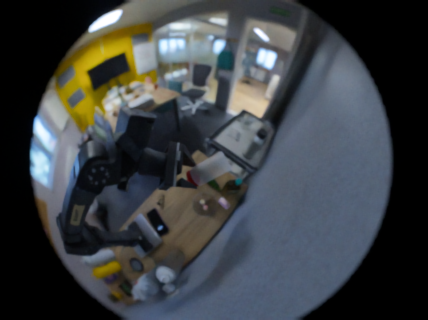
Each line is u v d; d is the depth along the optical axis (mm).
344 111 74
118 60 1061
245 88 3418
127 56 1297
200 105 2316
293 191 179
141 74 2188
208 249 374
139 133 134
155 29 1000
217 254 264
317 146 162
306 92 407
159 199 500
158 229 427
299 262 52
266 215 222
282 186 245
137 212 457
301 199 138
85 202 73
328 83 137
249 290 63
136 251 323
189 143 1684
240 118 942
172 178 184
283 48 2324
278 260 83
